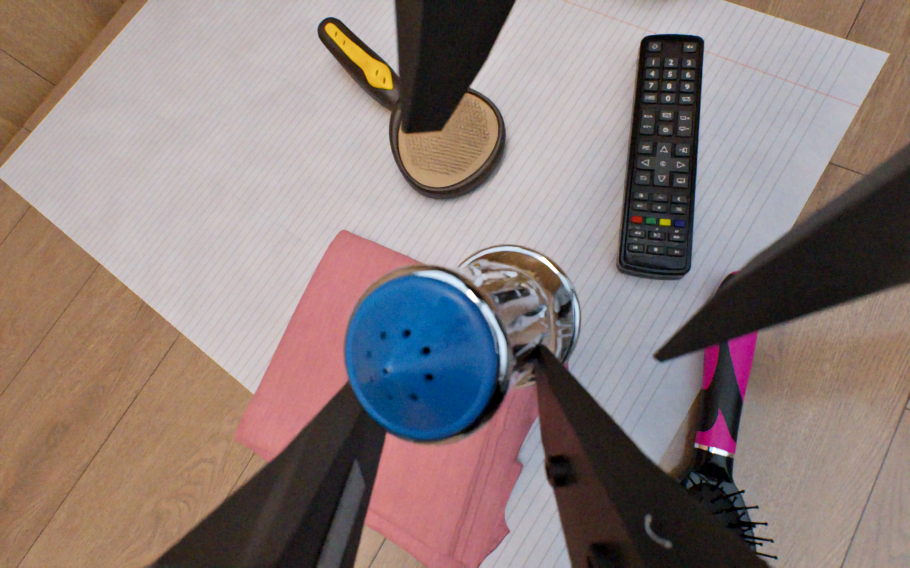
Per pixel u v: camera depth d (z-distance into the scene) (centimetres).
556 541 29.4
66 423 38.3
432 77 8.7
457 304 7.8
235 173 42.5
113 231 43.1
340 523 8.2
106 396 38.3
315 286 36.2
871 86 34.1
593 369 32.0
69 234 44.0
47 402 39.2
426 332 7.5
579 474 8.3
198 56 47.7
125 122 46.9
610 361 31.9
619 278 33.4
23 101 48.6
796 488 28.0
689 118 33.8
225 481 34.5
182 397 37.1
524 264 13.4
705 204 33.8
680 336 6.5
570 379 9.8
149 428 36.8
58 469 37.2
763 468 28.6
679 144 33.4
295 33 46.1
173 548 6.3
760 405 29.6
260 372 36.4
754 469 28.6
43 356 40.6
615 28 39.5
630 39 39.0
